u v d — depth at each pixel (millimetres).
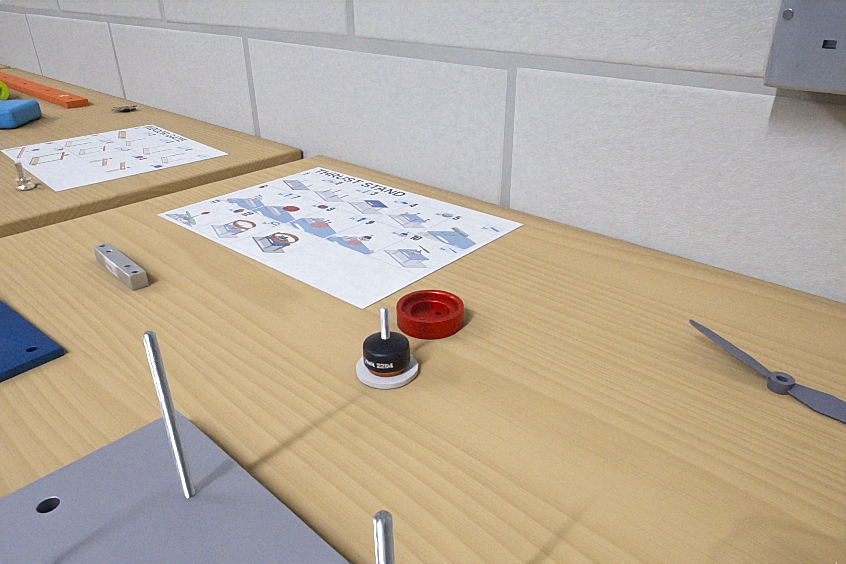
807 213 442
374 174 730
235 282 484
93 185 706
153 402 351
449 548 261
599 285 472
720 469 300
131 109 1086
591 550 259
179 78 1008
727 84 451
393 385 358
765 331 410
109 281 488
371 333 414
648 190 519
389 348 358
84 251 541
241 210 626
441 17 604
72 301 460
